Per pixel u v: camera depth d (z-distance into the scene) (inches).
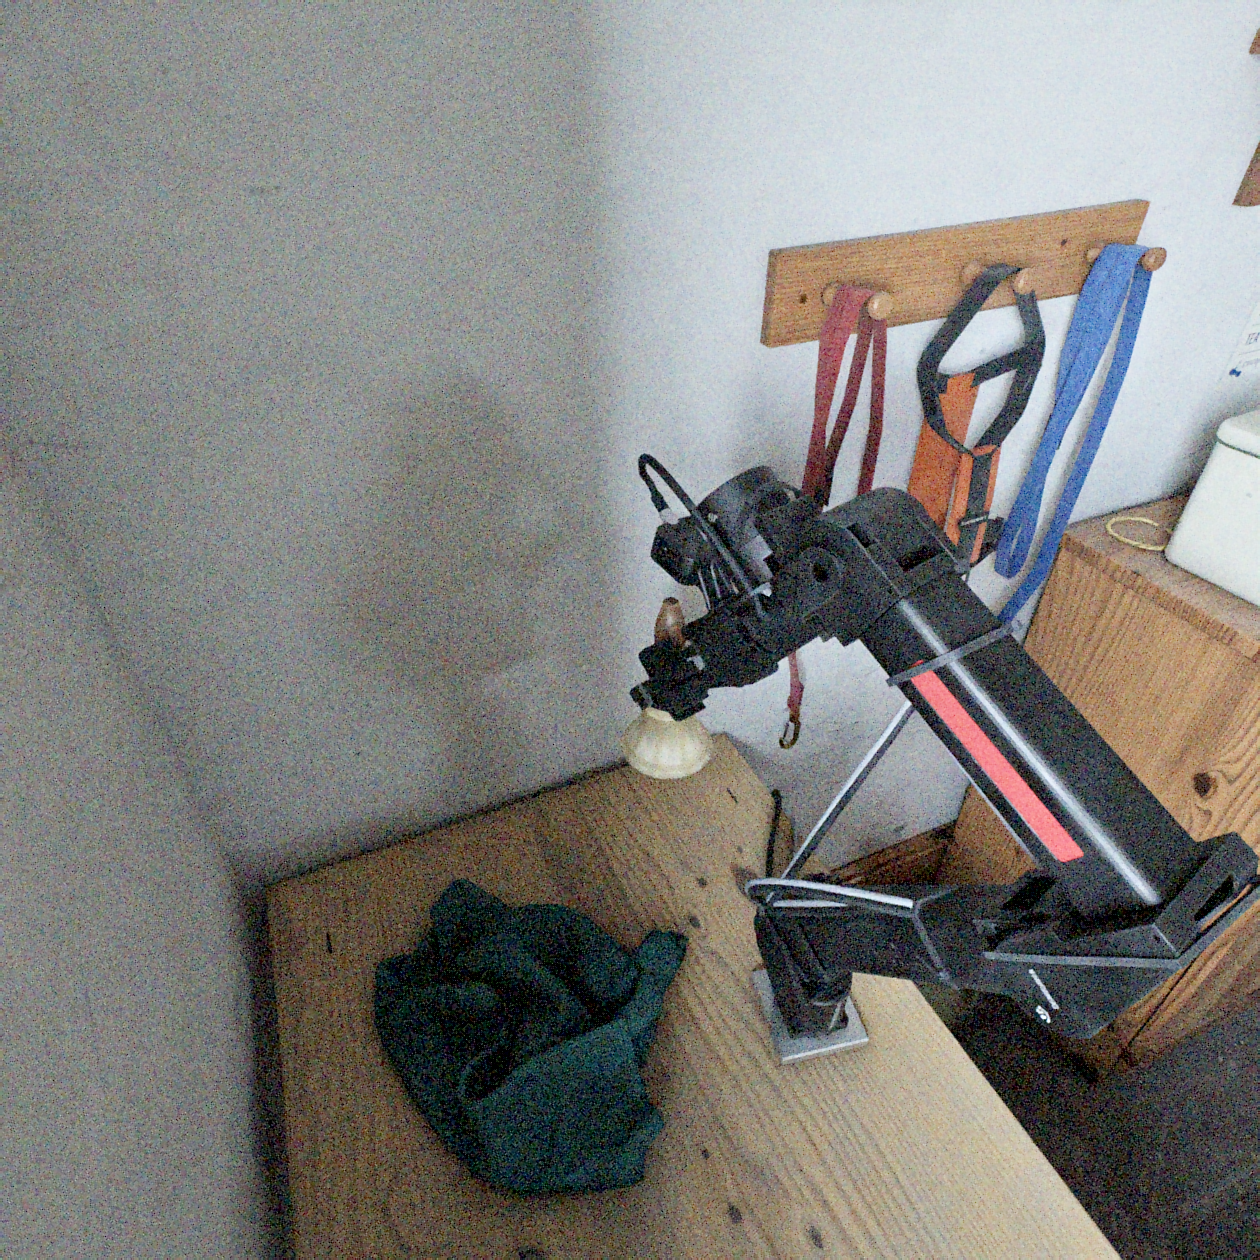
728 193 25.67
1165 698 39.15
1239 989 48.29
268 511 25.44
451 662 31.72
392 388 24.83
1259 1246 44.71
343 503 26.27
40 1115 14.12
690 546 22.98
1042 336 30.93
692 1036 28.61
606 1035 26.25
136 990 19.68
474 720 33.95
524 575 30.77
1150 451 42.47
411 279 23.33
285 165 20.69
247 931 32.70
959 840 56.29
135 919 20.83
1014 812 16.68
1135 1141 48.52
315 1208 24.79
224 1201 22.05
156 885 23.14
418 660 31.02
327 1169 25.58
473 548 29.19
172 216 20.37
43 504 22.64
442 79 21.01
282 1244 26.44
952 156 28.17
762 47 23.70
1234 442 34.69
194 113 19.46
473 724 34.06
